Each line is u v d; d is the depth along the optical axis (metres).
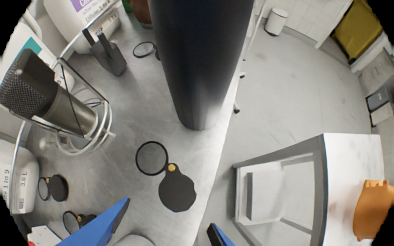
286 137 1.141
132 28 0.330
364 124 1.213
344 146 0.227
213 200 0.974
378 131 0.996
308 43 1.656
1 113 0.117
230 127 1.164
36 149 0.207
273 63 1.431
